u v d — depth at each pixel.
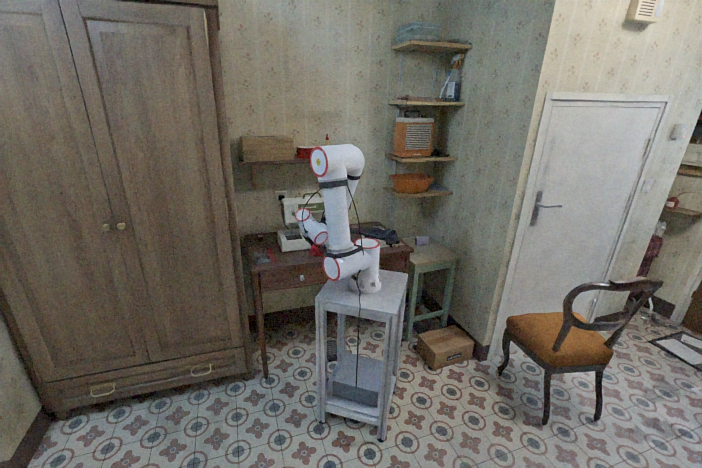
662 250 2.601
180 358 1.755
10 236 1.327
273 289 1.794
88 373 1.627
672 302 2.573
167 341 1.697
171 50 1.273
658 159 1.991
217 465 1.516
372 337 2.376
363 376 1.704
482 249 2.021
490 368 2.100
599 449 1.604
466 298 2.215
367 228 2.278
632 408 1.825
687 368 2.109
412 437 1.658
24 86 1.179
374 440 1.641
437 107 2.255
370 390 1.621
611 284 1.370
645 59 1.686
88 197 1.367
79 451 1.568
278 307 2.429
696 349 2.267
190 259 1.584
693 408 1.827
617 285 1.357
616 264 2.241
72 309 1.498
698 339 2.371
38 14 1.128
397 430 1.693
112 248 1.458
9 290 1.392
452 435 1.669
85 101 1.246
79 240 1.408
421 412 1.795
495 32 1.748
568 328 1.546
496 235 1.897
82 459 1.533
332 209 1.314
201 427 1.695
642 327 2.500
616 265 2.245
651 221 2.191
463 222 2.167
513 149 1.719
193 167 1.445
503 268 1.907
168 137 1.375
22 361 1.543
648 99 1.780
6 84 1.163
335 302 1.416
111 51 1.219
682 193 2.376
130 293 1.552
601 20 1.524
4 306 1.426
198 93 1.353
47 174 1.291
